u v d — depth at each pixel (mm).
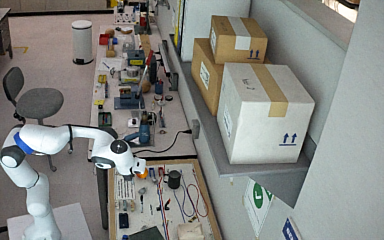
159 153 2479
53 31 6439
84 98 4539
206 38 1350
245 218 1571
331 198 755
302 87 967
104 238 2777
